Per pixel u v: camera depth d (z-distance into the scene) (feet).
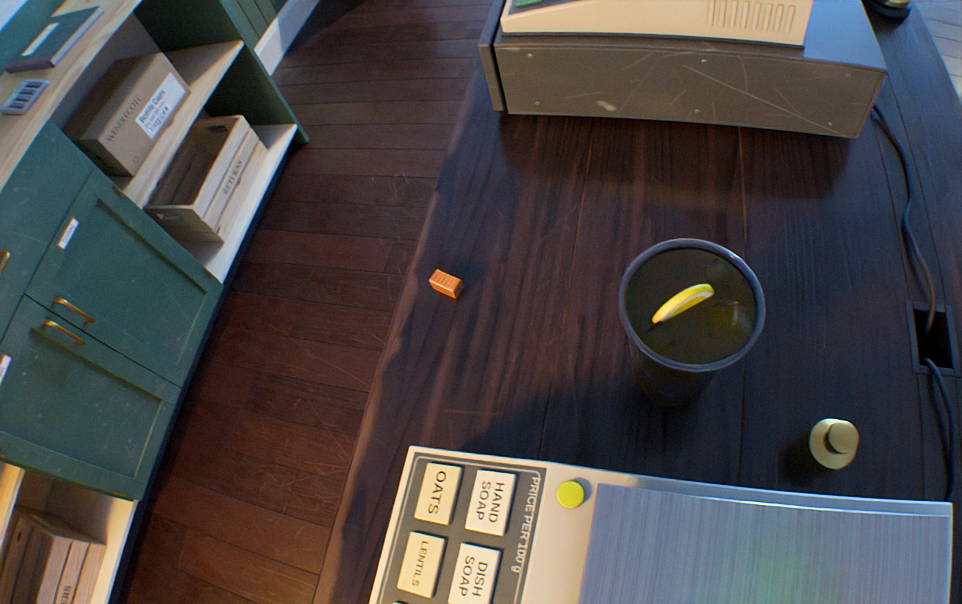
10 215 3.171
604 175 1.926
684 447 1.438
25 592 4.147
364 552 1.466
